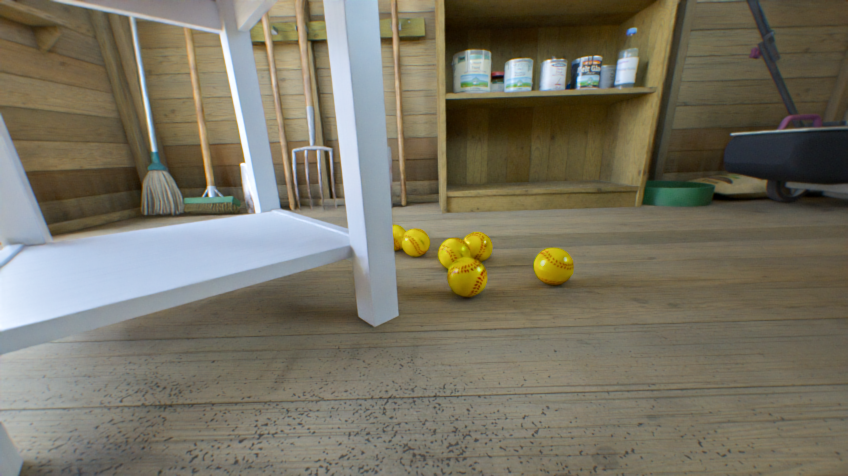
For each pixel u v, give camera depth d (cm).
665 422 29.4
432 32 145.8
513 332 44.7
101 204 137.8
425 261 75.0
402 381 35.8
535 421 30.0
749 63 150.7
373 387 35.1
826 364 36.3
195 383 36.6
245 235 54.5
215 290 35.7
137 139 151.3
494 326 46.4
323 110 155.7
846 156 97.7
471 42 141.8
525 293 56.7
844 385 33.1
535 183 153.8
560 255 56.6
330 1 36.4
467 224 111.8
